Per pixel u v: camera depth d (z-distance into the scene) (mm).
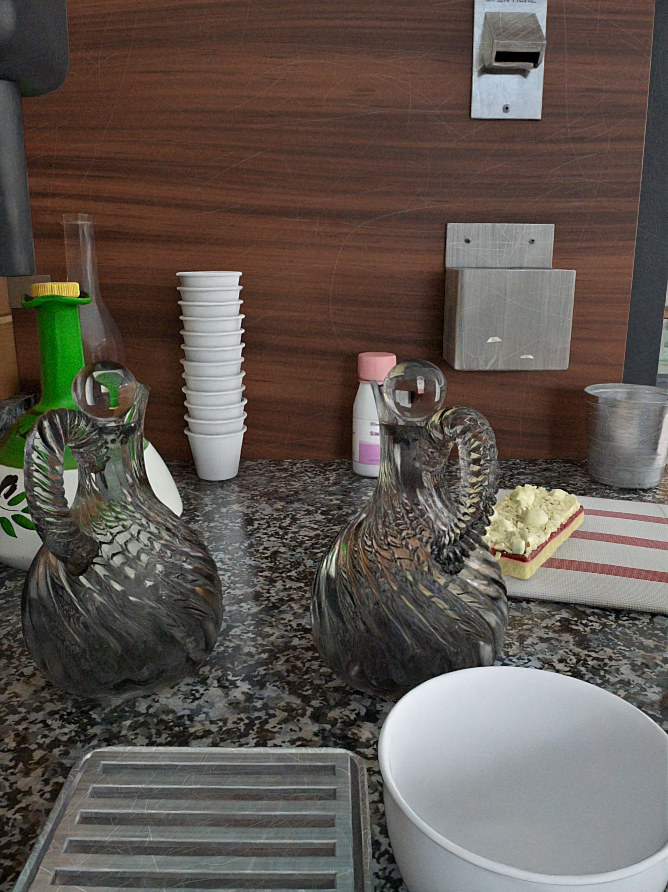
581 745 227
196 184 623
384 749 198
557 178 623
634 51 594
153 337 660
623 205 629
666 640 364
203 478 624
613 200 628
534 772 236
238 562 460
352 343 662
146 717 304
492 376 671
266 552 475
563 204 629
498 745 238
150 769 264
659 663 343
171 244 637
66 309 446
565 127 611
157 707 311
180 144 614
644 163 644
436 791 230
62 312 445
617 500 554
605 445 599
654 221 658
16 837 238
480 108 604
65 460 435
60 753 281
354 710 310
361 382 619
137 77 598
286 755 257
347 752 262
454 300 594
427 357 666
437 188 625
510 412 681
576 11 585
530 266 641
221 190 625
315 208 629
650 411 572
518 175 622
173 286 647
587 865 215
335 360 667
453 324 599
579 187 625
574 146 616
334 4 584
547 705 233
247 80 600
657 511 528
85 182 622
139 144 613
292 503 568
